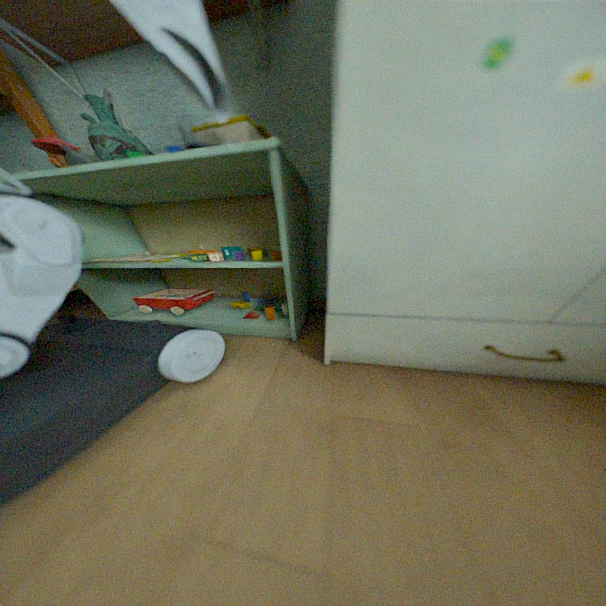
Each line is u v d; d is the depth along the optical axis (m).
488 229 0.281
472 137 0.226
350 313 0.425
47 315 0.381
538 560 0.226
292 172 0.497
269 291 1.034
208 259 0.637
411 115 0.223
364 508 0.274
